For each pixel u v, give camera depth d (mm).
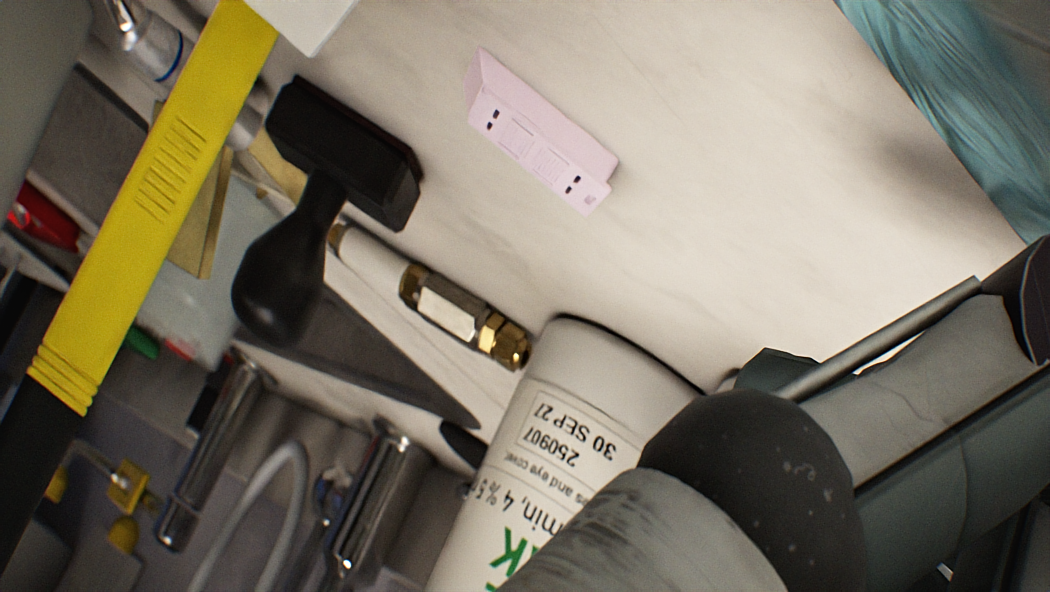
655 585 118
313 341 1018
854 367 146
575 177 387
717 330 437
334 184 481
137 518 1417
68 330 379
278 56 488
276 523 1265
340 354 973
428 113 440
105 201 1146
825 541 128
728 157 334
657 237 405
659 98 332
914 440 137
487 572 488
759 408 132
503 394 711
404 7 383
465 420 828
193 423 1326
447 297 584
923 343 146
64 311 380
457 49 383
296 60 479
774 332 408
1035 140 247
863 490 132
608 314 493
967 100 250
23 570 1614
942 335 146
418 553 1024
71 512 1711
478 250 529
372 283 690
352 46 433
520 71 369
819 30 266
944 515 137
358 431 1184
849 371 145
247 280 469
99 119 1138
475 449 857
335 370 986
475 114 389
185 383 1554
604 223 422
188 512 1226
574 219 436
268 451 1304
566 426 495
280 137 484
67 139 1128
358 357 949
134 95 680
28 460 374
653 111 339
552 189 400
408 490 1028
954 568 165
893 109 273
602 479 487
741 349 438
